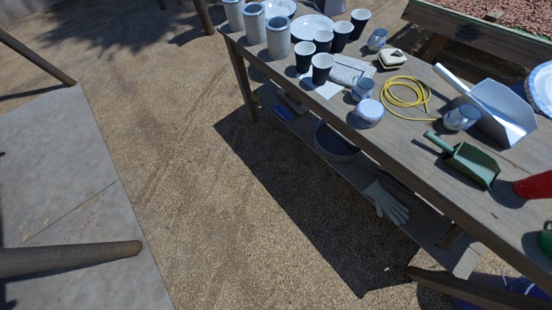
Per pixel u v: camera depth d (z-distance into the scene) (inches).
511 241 15.31
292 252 42.69
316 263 41.29
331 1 81.69
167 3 107.45
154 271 43.00
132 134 63.16
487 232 16.26
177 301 40.07
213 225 46.93
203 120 63.54
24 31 105.38
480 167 18.27
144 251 45.21
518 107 19.34
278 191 49.71
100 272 43.81
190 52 82.84
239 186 51.26
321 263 41.22
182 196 51.23
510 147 18.27
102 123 66.71
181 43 86.80
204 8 78.39
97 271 43.96
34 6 115.69
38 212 52.28
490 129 19.11
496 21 46.05
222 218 47.56
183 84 72.93
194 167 55.21
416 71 25.22
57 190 55.11
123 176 55.72
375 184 36.16
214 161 55.62
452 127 19.52
